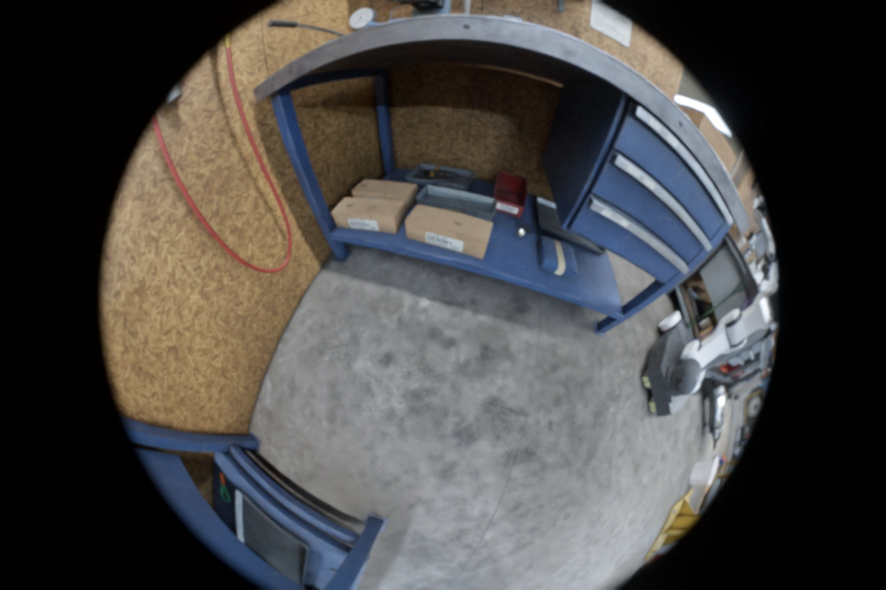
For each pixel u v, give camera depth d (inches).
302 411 22.31
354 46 4.52
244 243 16.57
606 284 26.24
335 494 16.18
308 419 21.84
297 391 23.76
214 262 12.50
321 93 14.88
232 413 15.42
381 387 25.47
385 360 27.45
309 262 31.25
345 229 29.89
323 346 27.83
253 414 20.10
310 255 30.96
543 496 16.47
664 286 14.79
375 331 29.58
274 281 24.01
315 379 25.11
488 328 30.41
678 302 35.27
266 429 19.40
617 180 9.68
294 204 23.07
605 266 28.39
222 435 12.00
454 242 26.22
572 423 22.38
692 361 13.25
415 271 35.37
